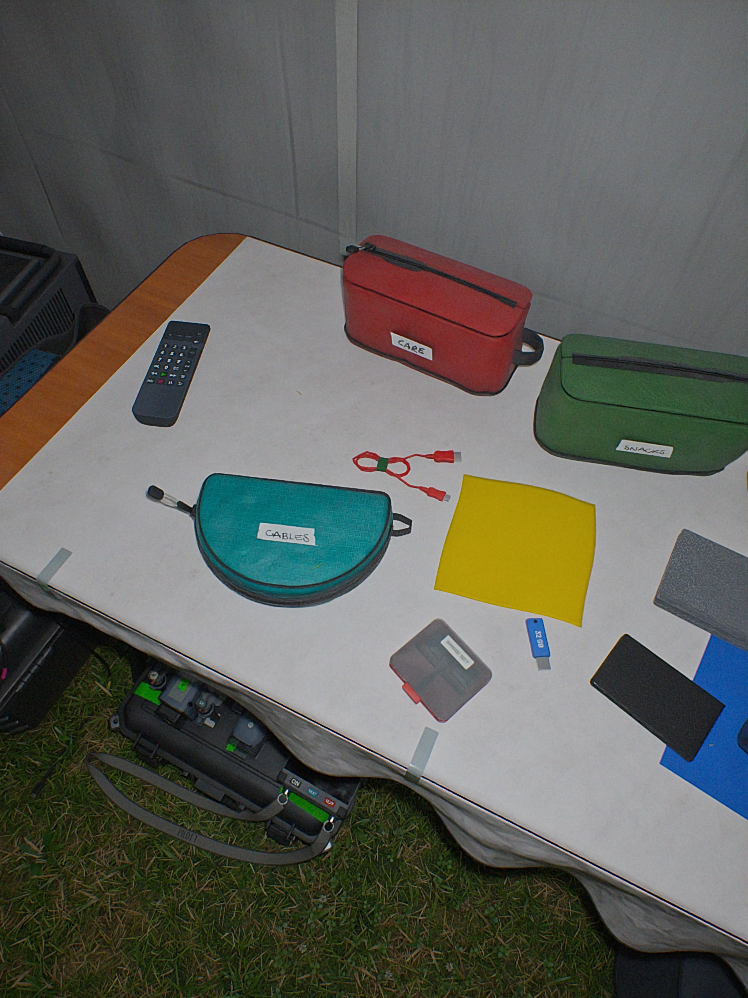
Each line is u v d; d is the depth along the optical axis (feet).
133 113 3.530
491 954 3.614
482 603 2.166
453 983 3.532
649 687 1.989
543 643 2.065
